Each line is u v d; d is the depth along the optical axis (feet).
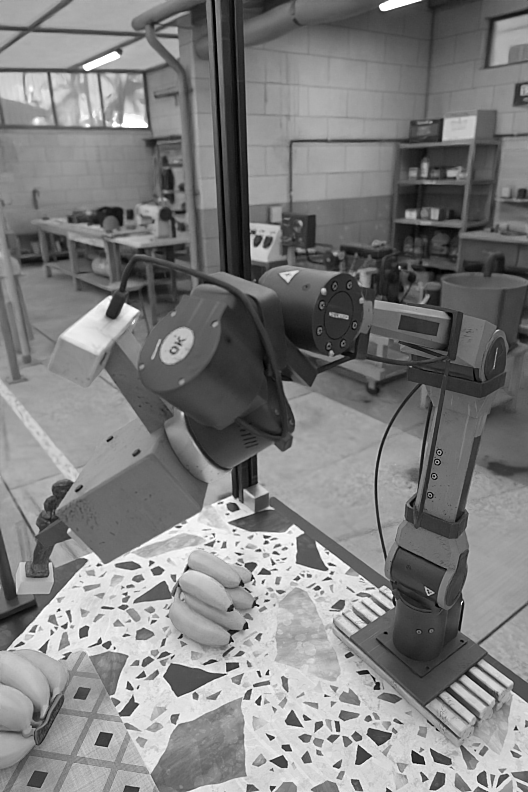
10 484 8.943
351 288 1.189
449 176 16.418
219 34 2.615
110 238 17.947
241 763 2.059
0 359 14.920
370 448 9.760
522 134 15.405
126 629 2.671
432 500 2.123
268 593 2.871
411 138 17.005
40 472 9.275
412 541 2.199
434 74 17.157
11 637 2.643
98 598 2.869
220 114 2.766
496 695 2.201
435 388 2.033
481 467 9.063
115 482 1.117
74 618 2.745
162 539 3.310
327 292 1.130
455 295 9.892
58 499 1.327
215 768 2.044
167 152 31.398
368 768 2.030
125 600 2.851
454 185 17.545
